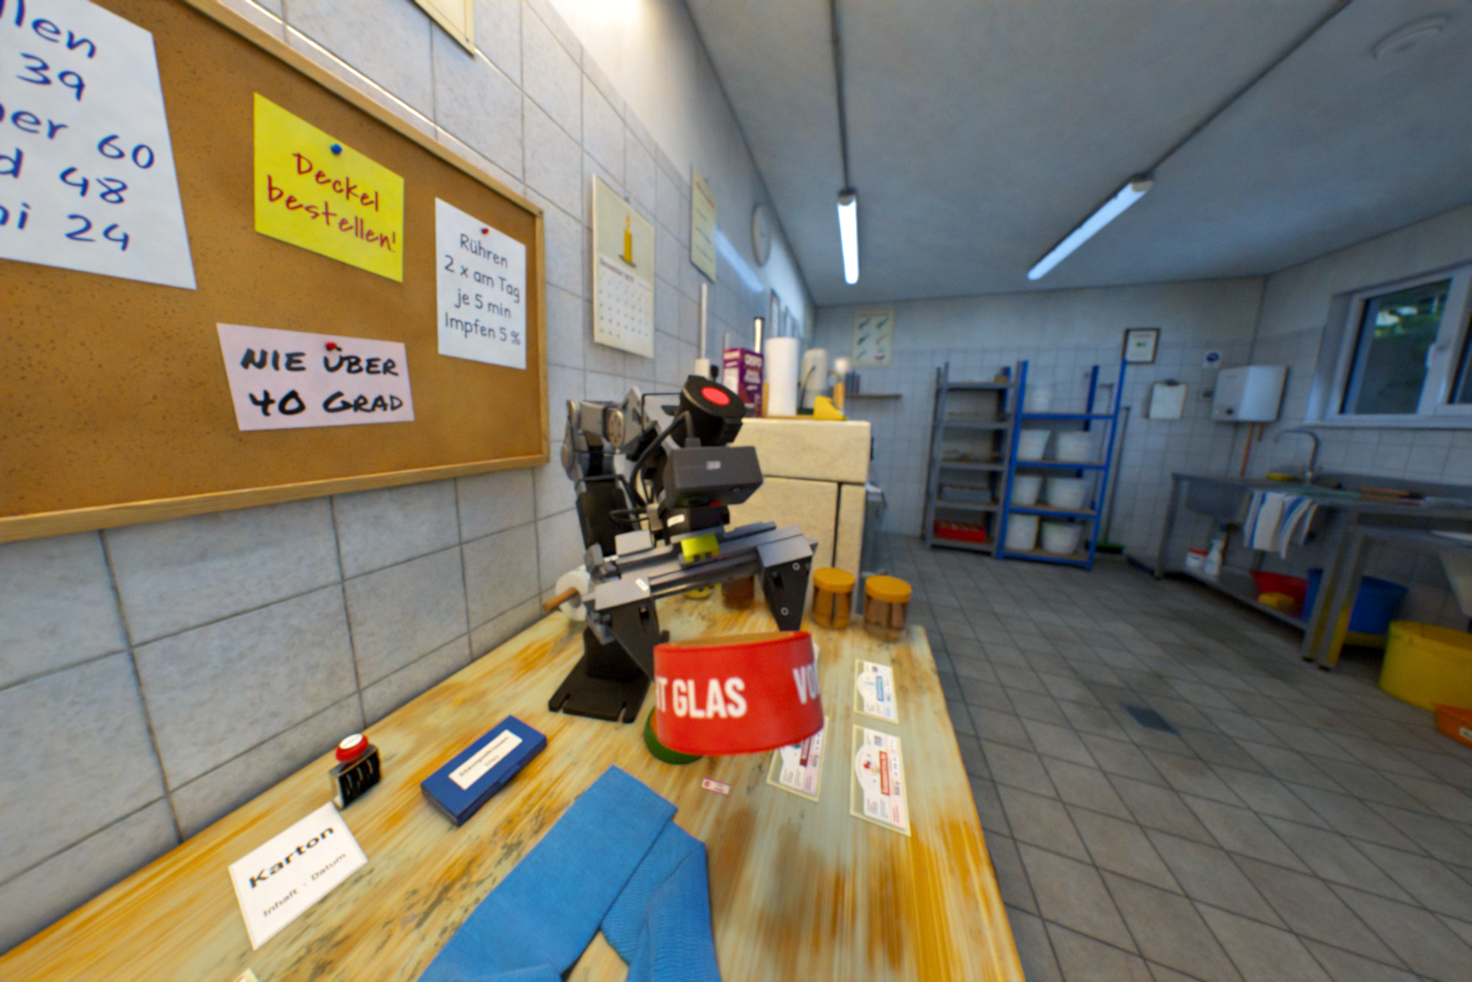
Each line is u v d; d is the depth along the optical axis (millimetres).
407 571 500
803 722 192
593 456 601
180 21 287
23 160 234
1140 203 1951
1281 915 881
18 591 250
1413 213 1888
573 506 801
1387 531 1607
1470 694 1457
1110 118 1410
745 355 1131
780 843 345
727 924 285
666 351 1125
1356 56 1105
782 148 1669
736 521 891
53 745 264
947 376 3350
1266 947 825
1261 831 1077
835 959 266
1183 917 884
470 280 541
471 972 249
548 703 500
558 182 690
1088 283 3117
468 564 584
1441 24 980
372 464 445
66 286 254
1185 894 930
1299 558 2428
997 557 3357
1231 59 1146
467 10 503
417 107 463
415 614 513
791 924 286
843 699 533
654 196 997
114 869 291
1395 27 1015
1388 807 1136
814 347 4175
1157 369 3083
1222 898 919
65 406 257
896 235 2446
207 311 316
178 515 307
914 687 558
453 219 509
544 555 733
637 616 276
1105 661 1905
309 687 408
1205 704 1597
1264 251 2398
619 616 275
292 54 345
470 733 457
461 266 526
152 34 275
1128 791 1212
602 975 255
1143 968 798
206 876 298
